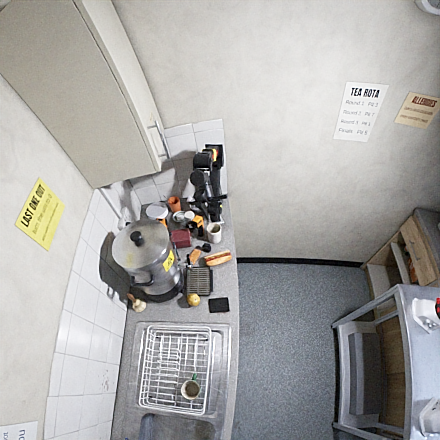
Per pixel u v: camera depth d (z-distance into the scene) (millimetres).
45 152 536
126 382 1083
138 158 637
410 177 396
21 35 195
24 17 151
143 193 1240
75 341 768
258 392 1538
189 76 487
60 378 692
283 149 693
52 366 659
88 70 322
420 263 575
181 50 382
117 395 1085
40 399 611
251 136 693
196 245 1109
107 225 941
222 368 906
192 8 217
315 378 1351
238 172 932
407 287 542
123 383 1088
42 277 608
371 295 1208
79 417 791
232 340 919
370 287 1214
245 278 1804
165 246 733
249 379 1596
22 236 520
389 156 394
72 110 452
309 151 636
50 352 656
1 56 237
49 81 345
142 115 495
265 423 1447
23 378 551
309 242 1294
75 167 688
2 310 484
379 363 944
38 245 580
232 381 875
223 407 860
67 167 647
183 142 826
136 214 1272
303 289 1546
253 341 1655
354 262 1275
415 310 498
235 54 346
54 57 273
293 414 1364
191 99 592
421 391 424
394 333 892
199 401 915
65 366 717
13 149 427
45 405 630
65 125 506
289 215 1116
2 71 282
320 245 1275
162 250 733
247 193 1061
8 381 503
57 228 647
